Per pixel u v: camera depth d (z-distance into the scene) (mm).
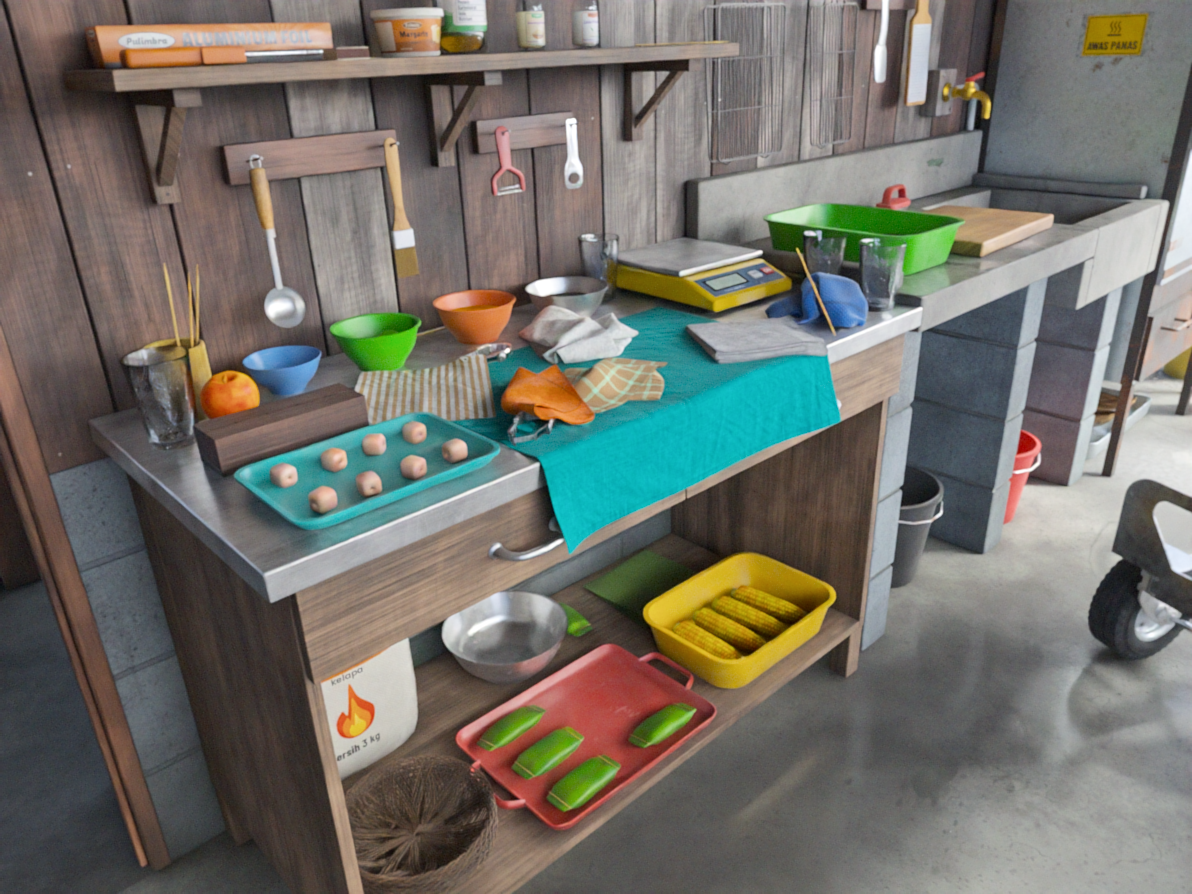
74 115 1157
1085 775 1682
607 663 1807
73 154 1168
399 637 1030
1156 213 2369
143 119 1188
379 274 1520
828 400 1449
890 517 1934
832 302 1539
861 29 2236
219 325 1361
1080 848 1533
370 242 1492
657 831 1596
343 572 952
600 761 1529
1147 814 1594
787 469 1933
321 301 1463
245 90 1290
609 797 1477
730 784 1691
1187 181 2418
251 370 1294
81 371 1248
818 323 1569
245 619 1084
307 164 1357
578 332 1456
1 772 1784
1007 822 1588
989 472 2307
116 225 1226
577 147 1730
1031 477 2799
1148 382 3502
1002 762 1718
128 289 1260
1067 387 2637
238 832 1587
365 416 1186
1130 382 2652
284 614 962
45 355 1212
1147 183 2467
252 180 1277
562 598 2031
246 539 938
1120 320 2624
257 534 947
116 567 1358
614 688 1736
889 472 1869
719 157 2014
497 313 1489
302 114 1355
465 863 1282
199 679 1386
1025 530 2506
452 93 1517
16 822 1665
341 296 1484
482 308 1573
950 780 1682
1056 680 1928
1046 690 1900
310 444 1142
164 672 1460
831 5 2014
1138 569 1886
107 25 1153
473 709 1701
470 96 1399
